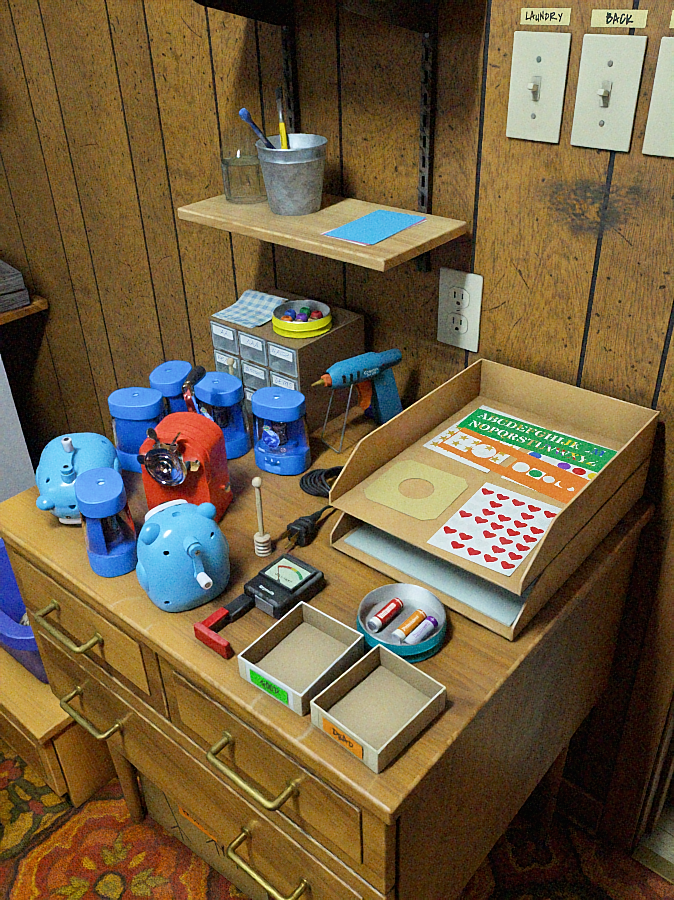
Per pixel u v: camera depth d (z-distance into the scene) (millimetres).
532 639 861
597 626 1082
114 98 1450
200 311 1556
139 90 1396
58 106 1571
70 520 1040
